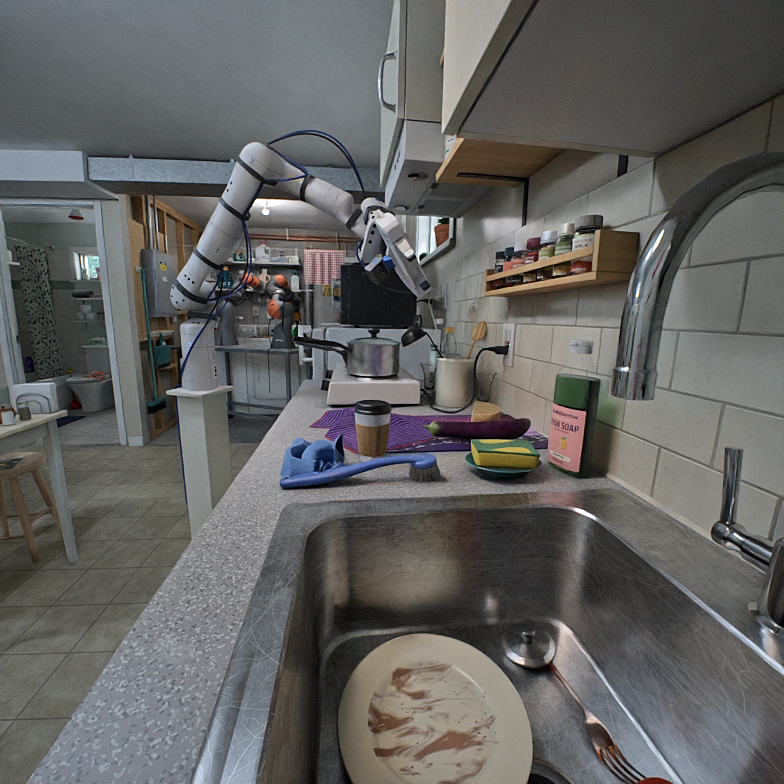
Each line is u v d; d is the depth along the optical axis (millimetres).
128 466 2744
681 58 303
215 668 254
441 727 362
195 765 193
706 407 428
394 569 479
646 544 405
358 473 549
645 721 360
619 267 533
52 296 4313
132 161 2468
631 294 214
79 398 4146
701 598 322
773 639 276
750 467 378
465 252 1360
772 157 199
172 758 197
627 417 557
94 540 1822
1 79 1604
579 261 593
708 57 299
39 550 1720
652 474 509
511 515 490
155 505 2190
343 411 930
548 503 499
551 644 452
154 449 3111
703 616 313
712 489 420
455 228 1485
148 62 1535
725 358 405
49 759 191
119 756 196
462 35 369
